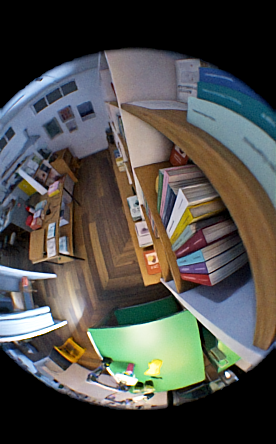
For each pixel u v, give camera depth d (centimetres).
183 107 12.5
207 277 14.9
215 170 5.8
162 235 37.4
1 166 137.0
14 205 165.9
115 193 236.0
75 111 157.0
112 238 199.0
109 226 208.4
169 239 36.6
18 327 41.0
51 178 199.7
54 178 209.6
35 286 175.9
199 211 17.4
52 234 127.1
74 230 215.5
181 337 61.0
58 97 87.0
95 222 215.5
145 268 101.6
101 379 59.9
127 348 61.4
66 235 188.5
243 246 15.0
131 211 116.3
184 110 10.9
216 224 15.7
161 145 42.0
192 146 6.9
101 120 217.7
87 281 174.7
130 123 29.7
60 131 194.0
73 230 215.8
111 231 204.1
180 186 21.1
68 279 178.5
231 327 5.9
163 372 41.9
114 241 196.5
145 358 54.6
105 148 319.0
